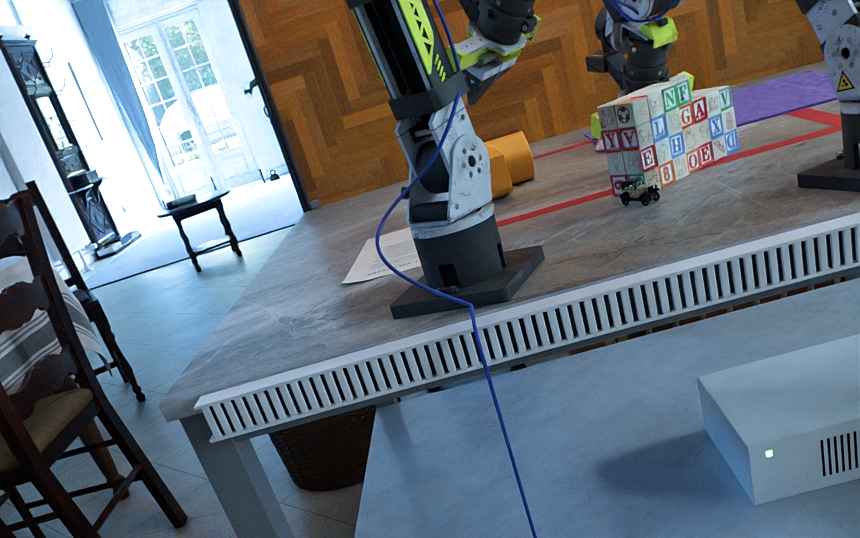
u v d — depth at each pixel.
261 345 0.979
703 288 0.816
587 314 0.825
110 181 9.107
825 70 1.606
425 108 0.832
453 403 1.916
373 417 2.184
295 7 1.649
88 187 7.969
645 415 1.606
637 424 1.583
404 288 1.021
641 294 0.818
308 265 1.309
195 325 4.422
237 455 0.931
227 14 9.452
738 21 1.688
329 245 1.406
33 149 7.167
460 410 1.870
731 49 1.714
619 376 1.793
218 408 0.860
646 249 0.885
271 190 9.114
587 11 1.671
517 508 1.440
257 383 0.866
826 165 0.928
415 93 0.870
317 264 1.296
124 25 9.404
